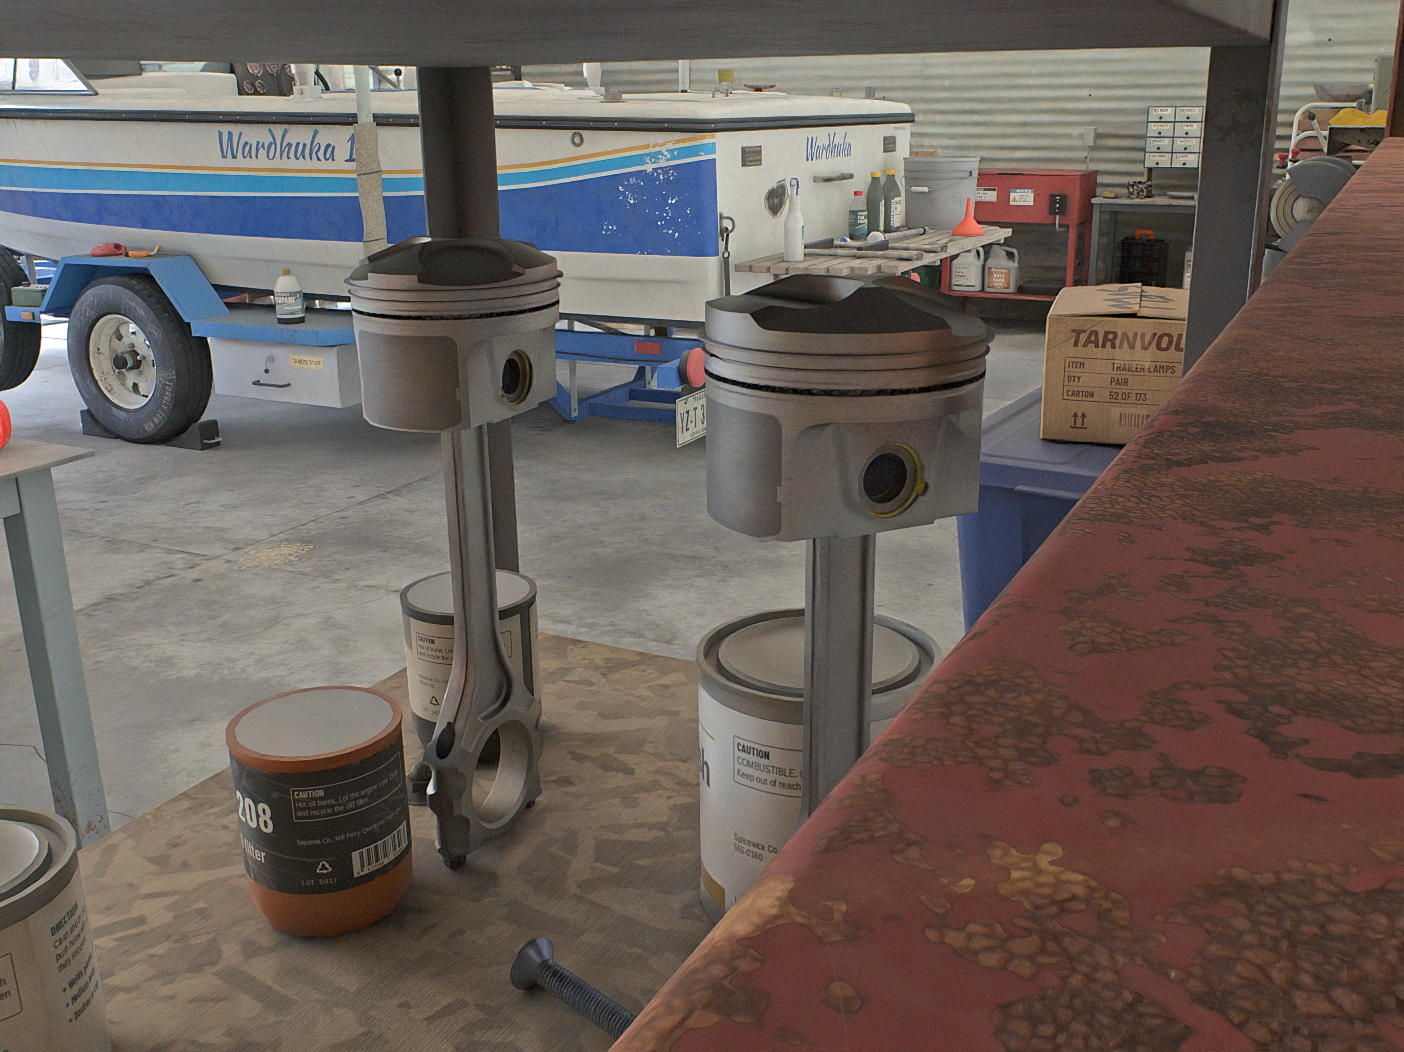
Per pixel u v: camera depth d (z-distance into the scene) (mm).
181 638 3361
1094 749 127
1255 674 143
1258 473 220
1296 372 301
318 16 380
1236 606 163
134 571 3858
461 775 647
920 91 7990
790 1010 91
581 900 636
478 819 664
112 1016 556
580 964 588
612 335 4660
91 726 1851
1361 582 170
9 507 1700
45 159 5354
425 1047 536
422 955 595
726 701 575
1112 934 99
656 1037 89
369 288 571
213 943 605
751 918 102
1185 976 94
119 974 583
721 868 603
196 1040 541
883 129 5374
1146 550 183
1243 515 198
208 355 5207
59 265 5235
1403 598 164
